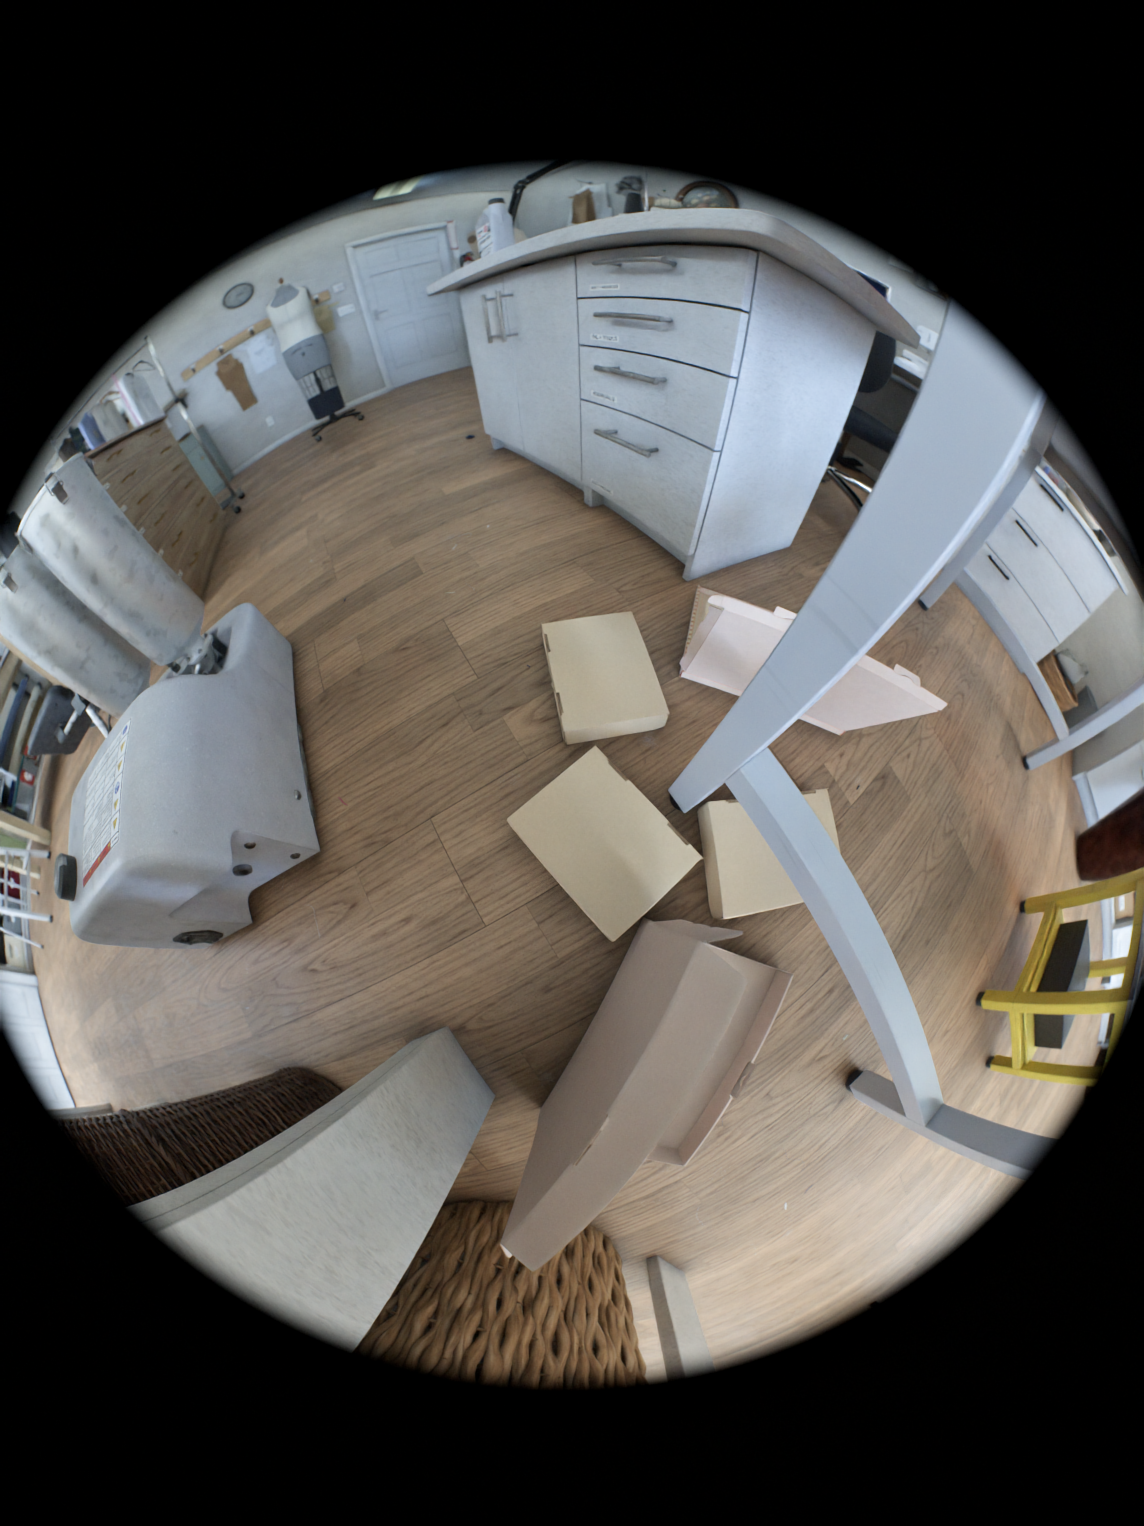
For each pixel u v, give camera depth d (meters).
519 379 0.585
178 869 0.234
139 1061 0.311
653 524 0.641
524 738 0.586
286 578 0.820
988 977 0.347
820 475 0.516
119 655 0.294
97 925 0.175
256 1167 0.076
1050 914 0.250
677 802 0.514
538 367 0.505
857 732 0.564
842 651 0.157
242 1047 0.400
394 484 0.965
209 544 0.927
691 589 0.689
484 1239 0.211
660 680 0.612
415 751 0.588
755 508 0.559
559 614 0.673
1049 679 0.482
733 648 0.433
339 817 0.555
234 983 0.448
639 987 0.303
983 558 0.564
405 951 0.480
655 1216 0.289
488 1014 0.446
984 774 0.511
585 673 0.566
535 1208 0.142
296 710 0.637
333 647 0.688
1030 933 0.342
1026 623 0.497
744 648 0.419
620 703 0.545
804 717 0.567
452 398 1.477
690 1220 0.275
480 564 0.742
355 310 0.950
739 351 0.218
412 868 0.523
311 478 1.162
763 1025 0.389
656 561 0.722
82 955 0.397
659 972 0.267
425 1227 0.122
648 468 0.536
